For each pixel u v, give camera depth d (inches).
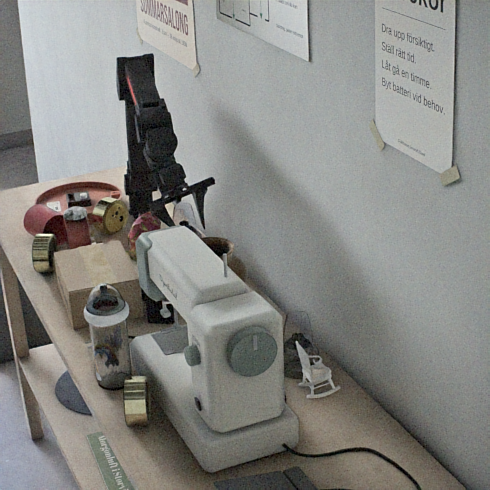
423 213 59.55
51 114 153.53
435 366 61.95
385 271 65.49
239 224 88.33
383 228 64.52
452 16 52.06
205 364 59.85
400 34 57.28
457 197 55.76
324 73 67.38
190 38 89.49
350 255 69.71
